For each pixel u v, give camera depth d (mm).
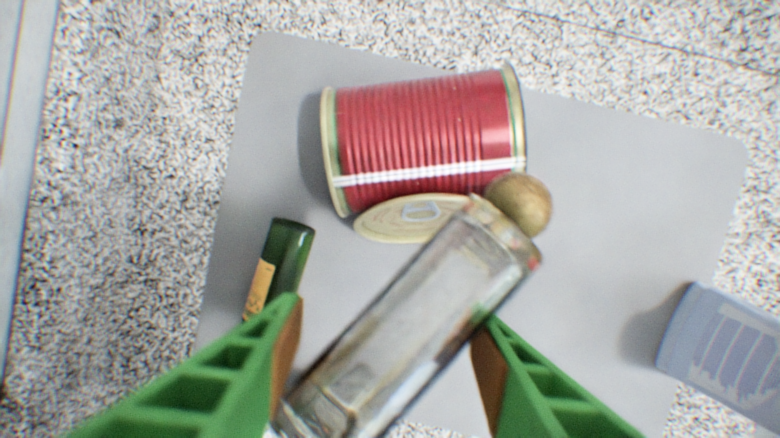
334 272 382
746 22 352
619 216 369
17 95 271
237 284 386
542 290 378
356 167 289
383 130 285
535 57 361
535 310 380
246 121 371
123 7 312
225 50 369
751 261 372
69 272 323
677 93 360
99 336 379
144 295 393
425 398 391
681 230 369
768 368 284
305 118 370
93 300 359
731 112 360
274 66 366
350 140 287
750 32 353
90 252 341
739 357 305
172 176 381
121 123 341
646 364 382
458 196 301
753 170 364
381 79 364
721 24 353
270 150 373
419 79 304
